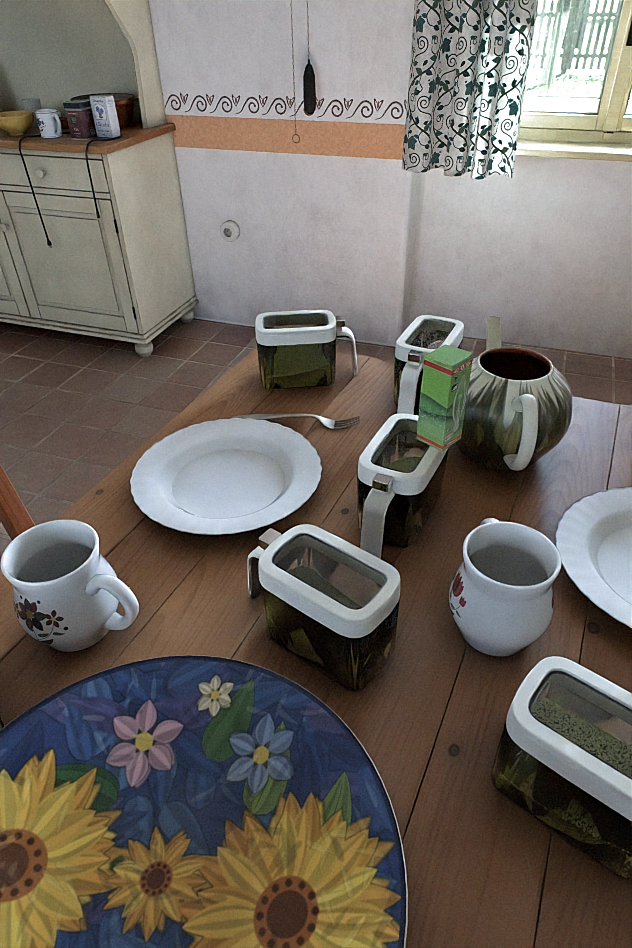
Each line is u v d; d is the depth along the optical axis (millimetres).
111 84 2578
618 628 647
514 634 576
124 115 2465
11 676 614
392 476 685
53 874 463
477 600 579
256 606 678
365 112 2334
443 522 779
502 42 1961
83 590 590
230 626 658
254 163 2585
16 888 451
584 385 2556
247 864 466
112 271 2575
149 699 553
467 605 589
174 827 488
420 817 504
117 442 2288
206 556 739
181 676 564
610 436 920
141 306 2653
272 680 556
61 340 2968
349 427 950
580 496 814
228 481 843
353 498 818
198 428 908
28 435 2334
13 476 2138
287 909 438
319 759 506
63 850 476
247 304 2991
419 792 520
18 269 2727
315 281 2803
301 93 2370
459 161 2210
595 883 465
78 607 590
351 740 510
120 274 2561
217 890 453
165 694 555
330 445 913
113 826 489
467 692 592
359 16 2165
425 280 2836
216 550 747
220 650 634
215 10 2303
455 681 603
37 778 504
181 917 440
